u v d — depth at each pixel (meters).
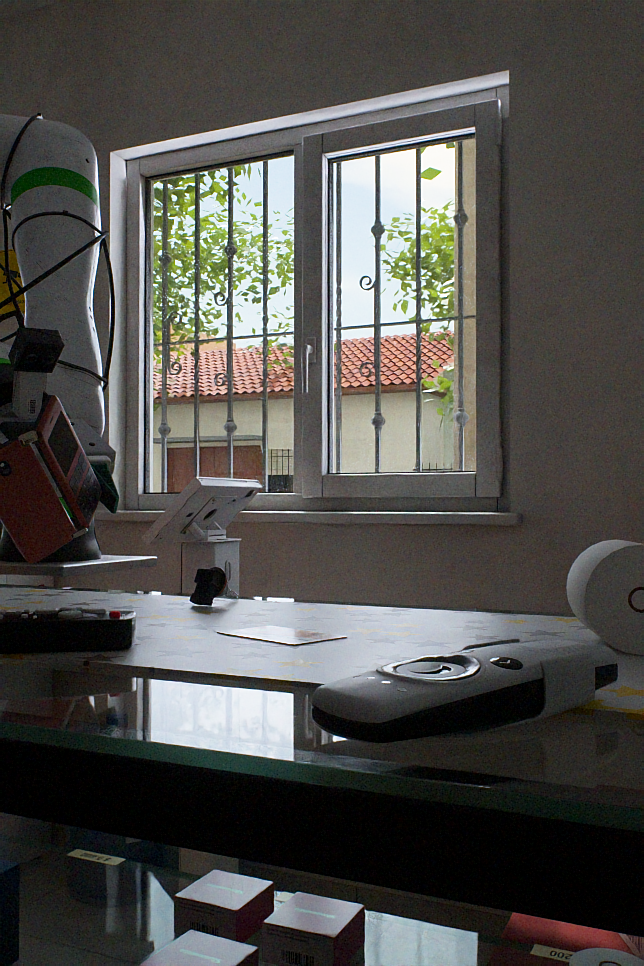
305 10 2.456
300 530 2.435
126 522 2.681
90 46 2.771
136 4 2.699
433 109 2.374
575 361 2.133
